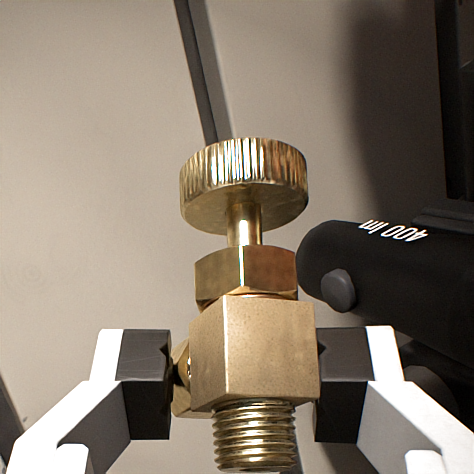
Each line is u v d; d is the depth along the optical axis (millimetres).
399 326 188
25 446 129
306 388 133
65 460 126
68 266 224
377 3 241
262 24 226
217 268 139
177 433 266
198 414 166
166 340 146
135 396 143
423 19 252
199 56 232
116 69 210
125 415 146
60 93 205
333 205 262
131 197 226
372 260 191
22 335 225
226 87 228
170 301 245
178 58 217
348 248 200
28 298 222
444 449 117
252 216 144
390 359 135
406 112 262
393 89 256
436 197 283
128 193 225
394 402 127
